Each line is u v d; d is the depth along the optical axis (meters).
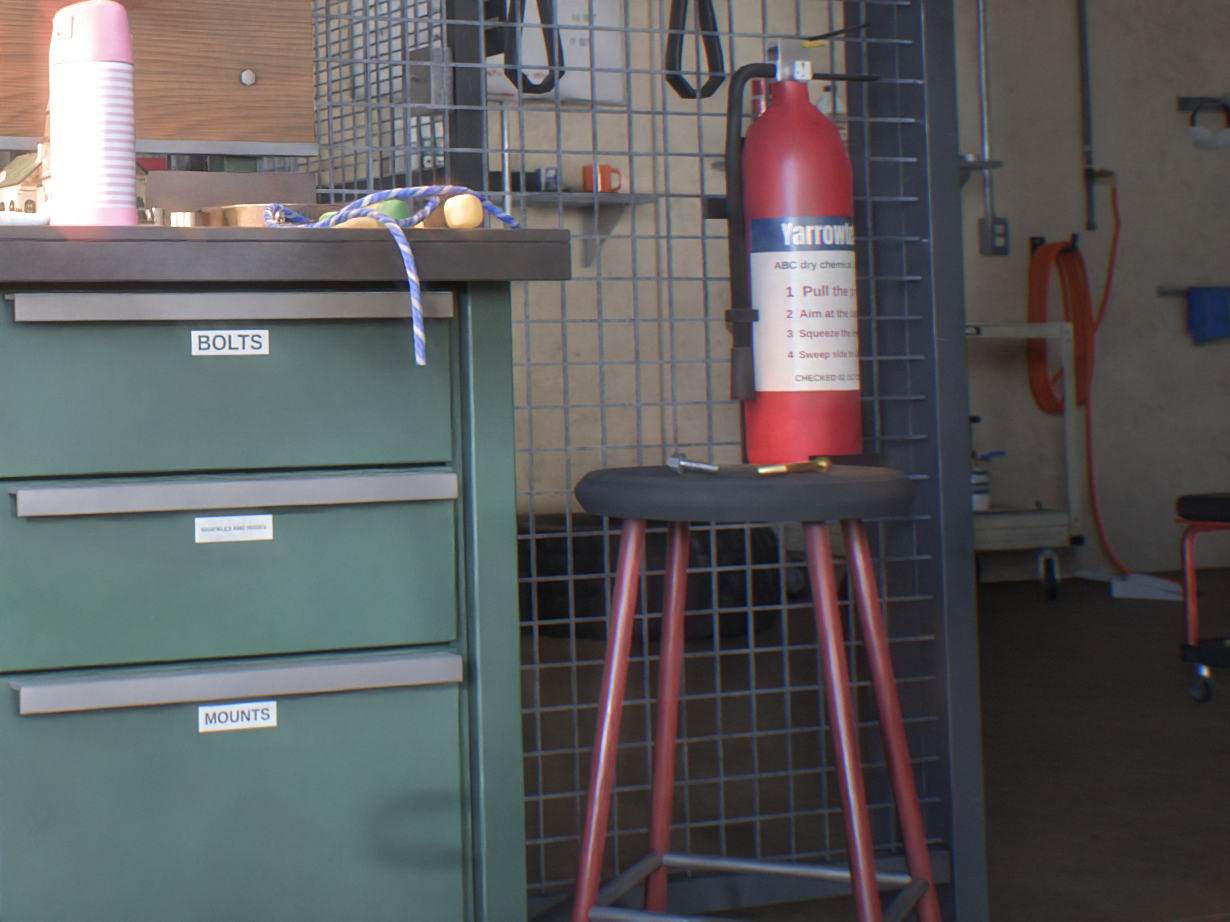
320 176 4.478
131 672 1.862
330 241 1.907
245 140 2.420
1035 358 7.236
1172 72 7.651
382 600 1.949
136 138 2.375
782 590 2.777
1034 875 3.197
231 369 1.911
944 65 2.883
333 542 1.935
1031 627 6.034
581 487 2.272
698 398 6.887
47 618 1.839
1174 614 6.273
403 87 4.272
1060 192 7.445
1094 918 2.951
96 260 1.828
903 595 2.900
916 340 2.881
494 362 2.012
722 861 2.396
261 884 1.892
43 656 1.836
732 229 2.648
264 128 2.429
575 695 2.661
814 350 2.612
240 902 1.884
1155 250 7.576
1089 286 7.315
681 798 3.792
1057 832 3.478
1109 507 7.437
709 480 2.145
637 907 2.654
